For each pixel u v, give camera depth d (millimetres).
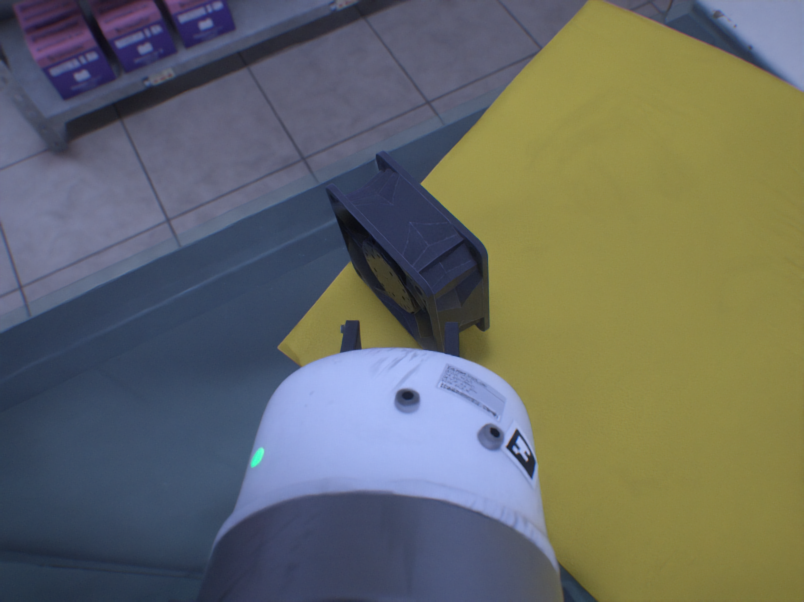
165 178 1447
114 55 1477
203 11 1422
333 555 108
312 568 107
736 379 250
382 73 1562
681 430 242
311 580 105
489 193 289
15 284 1341
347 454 139
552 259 275
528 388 251
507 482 141
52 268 1355
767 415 244
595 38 328
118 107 1541
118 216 1406
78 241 1382
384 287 249
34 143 1501
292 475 139
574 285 270
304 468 139
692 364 253
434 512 115
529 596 113
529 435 162
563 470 230
